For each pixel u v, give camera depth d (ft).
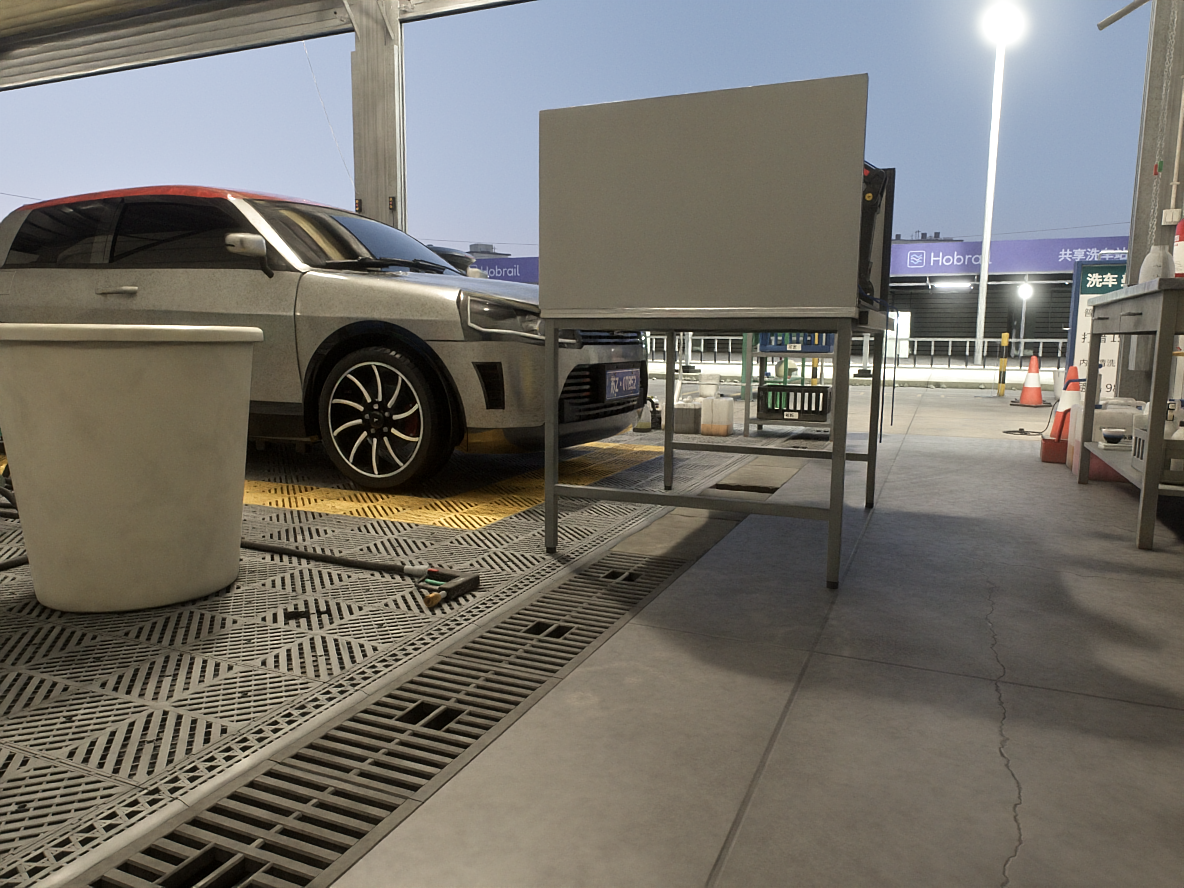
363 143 23.265
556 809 3.795
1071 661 5.613
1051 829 3.681
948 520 9.972
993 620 6.419
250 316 11.903
